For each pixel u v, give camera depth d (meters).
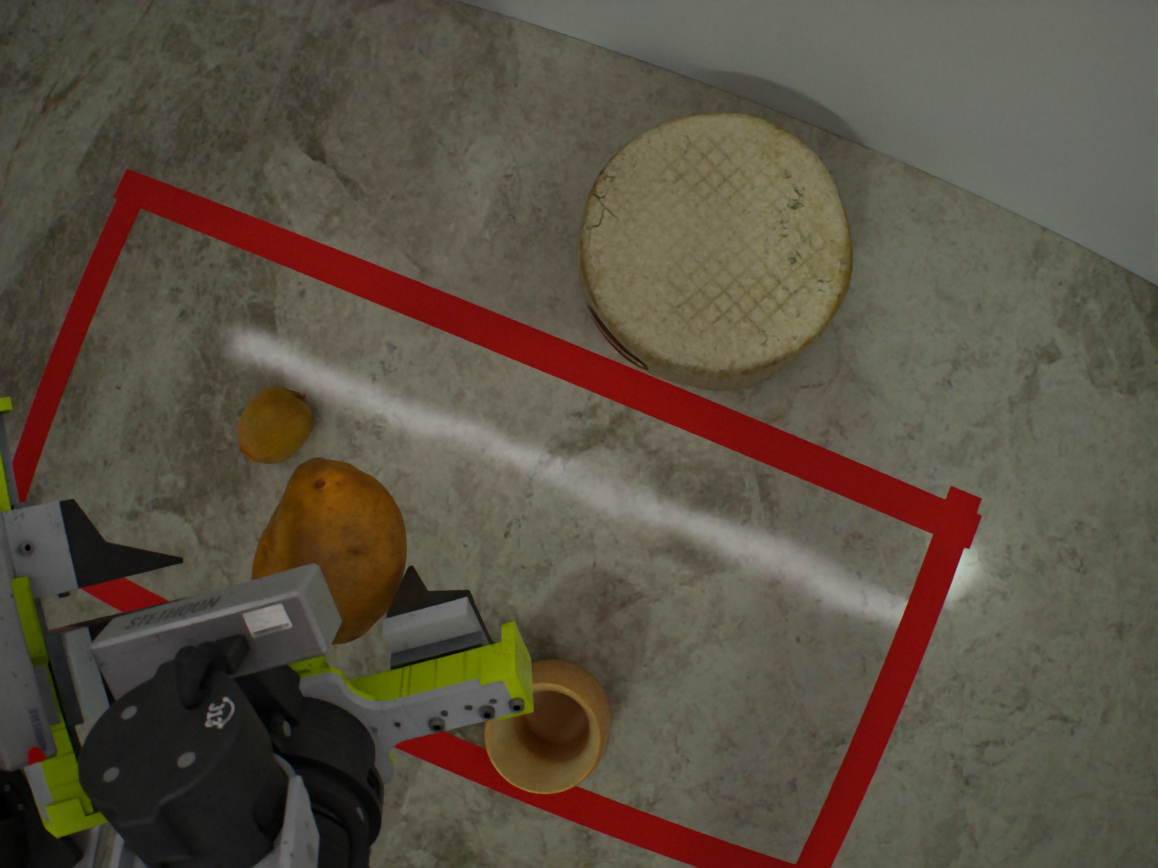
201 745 0.268
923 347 0.700
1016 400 0.693
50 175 0.748
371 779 0.362
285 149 0.737
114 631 0.334
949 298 0.702
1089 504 0.684
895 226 0.709
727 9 0.600
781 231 0.614
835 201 0.615
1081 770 0.666
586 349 0.712
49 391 0.731
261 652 0.326
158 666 0.328
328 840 0.321
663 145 0.622
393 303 0.722
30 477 0.726
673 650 0.691
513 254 0.721
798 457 0.698
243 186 0.736
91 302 0.735
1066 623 0.677
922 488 0.692
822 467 0.696
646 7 0.640
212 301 0.730
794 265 0.611
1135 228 0.625
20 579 0.355
